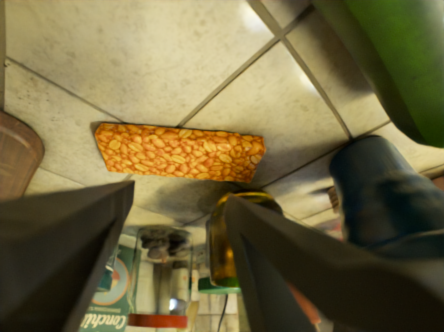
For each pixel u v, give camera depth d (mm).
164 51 103
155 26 92
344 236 139
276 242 52
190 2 85
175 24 92
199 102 130
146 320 212
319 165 182
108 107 130
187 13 88
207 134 144
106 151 143
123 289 325
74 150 162
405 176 119
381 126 144
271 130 149
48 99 122
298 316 54
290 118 140
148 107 132
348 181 147
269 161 177
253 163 156
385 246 101
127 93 122
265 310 53
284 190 215
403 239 96
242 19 91
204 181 200
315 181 202
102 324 279
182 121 144
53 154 165
